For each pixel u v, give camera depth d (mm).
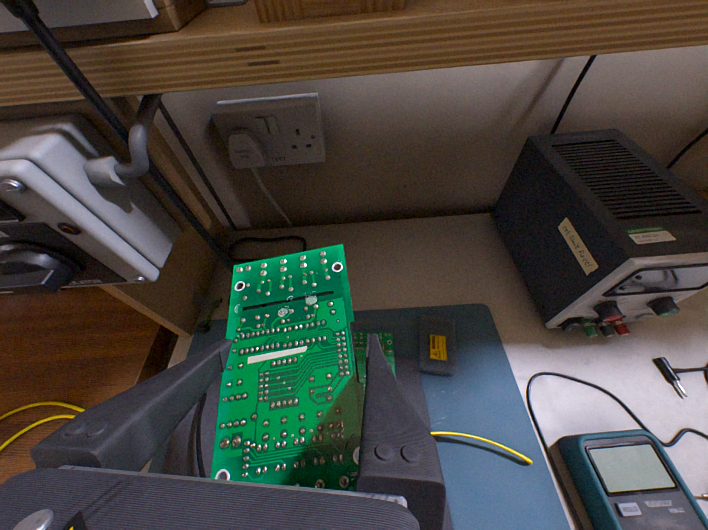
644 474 264
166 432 92
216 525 50
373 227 536
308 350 123
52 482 59
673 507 250
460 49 130
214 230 507
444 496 61
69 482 59
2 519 52
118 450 75
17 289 158
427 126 426
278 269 148
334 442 104
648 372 350
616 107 413
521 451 309
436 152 464
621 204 308
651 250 262
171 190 182
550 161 354
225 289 470
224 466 105
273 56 130
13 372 406
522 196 416
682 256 254
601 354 367
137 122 150
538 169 375
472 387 351
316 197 534
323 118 410
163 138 388
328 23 121
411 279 458
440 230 520
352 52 129
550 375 356
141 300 331
